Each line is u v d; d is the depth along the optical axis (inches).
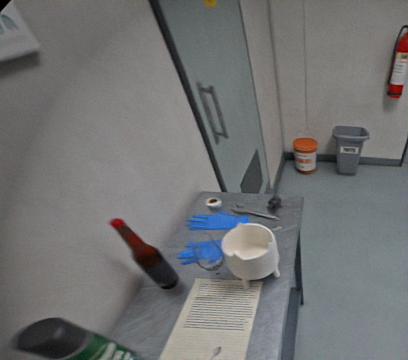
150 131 28.43
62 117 19.66
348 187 102.65
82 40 21.22
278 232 33.72
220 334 24.00
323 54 84.82
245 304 26.28
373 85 91.25
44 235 18.60
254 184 68.37
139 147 26.89
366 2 75.67
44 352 15.45
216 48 42.83
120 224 20.13
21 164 17.31
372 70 87.80
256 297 26.91
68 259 20.20
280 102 96.64
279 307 26.27
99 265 22.78
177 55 32.47
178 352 22.69
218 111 39.67
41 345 15.07
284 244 32.30
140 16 27.20
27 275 17.77
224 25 45.87
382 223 88.61
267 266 25.18
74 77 20.55
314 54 84.90
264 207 37.13
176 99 32.97
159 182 30.14
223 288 27.45
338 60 85.91
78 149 20.75
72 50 20.45
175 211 33.59
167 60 31.25
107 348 18.74
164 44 30.75
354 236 83.44
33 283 18.11
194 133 37.44
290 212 36.63
